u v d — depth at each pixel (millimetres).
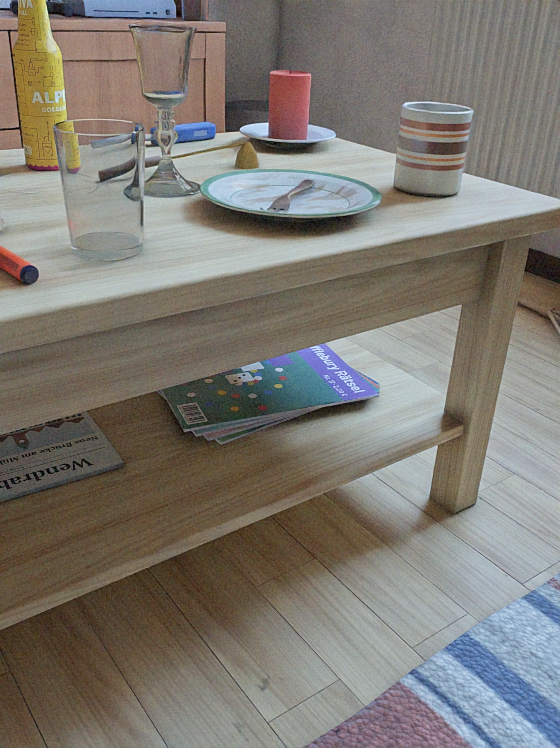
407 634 865
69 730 737
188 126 1092
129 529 783
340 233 732
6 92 1814
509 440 1250
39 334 540
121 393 667
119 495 833
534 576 961
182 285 597
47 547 753
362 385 1047
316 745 725
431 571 960
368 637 858
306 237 715
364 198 791
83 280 589
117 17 2041
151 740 731
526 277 1976
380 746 727
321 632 862
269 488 857
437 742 734
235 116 2467
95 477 861
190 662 816
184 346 687
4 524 782
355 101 2416
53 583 709
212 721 753
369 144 2411
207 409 970
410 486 1122
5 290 563
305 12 2509
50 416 633
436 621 885
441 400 1059
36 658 812
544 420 1314
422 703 773
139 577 927
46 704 762
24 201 782
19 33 846
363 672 814
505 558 989
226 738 737
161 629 855
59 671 798
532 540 1024
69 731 736
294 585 927
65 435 922
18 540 761
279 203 776
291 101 1068
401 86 2242
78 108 1938
